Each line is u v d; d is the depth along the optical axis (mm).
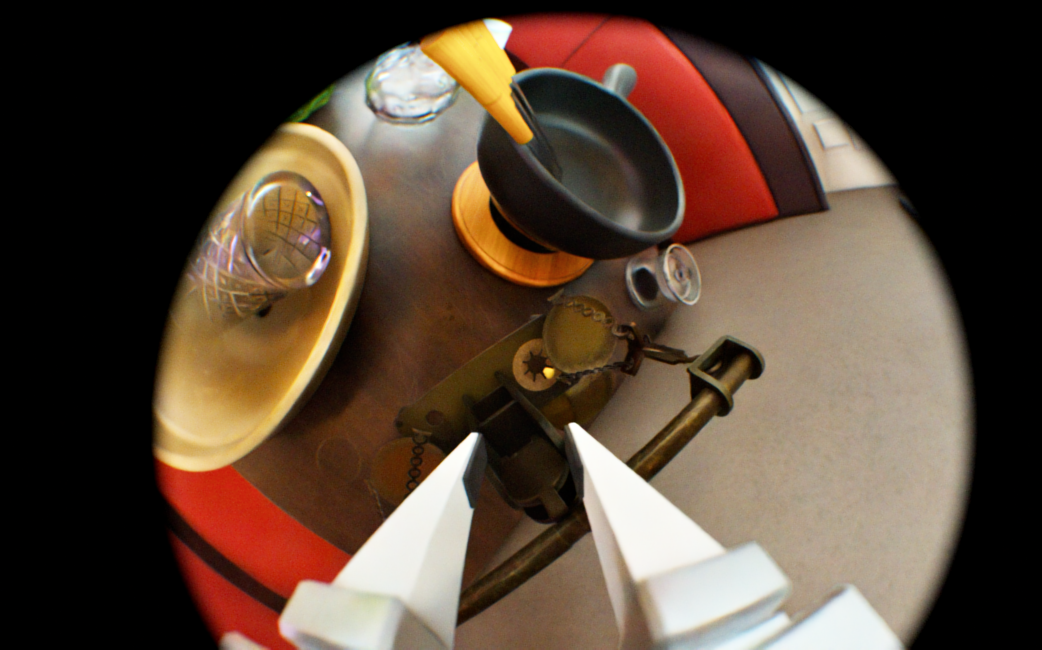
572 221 170
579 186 238
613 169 247
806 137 281
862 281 201
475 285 284
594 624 205
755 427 231
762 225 499
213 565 211
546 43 251
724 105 279
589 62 292
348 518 240
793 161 298
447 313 273
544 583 273
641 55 229
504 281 302
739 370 90
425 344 267
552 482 95
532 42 252
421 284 250
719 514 205
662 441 87
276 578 338
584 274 361
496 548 352
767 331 292
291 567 366
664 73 258
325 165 96
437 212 238
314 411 208
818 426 180
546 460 106
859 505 119
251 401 134
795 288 295
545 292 333
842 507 130
